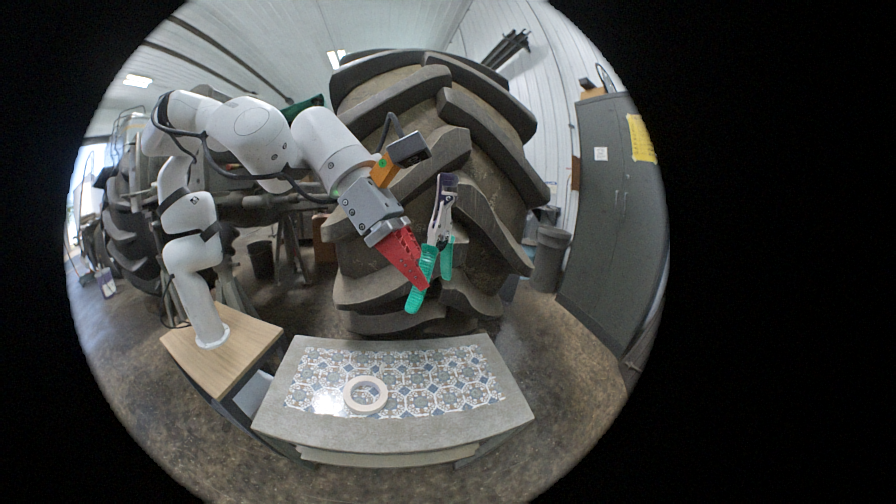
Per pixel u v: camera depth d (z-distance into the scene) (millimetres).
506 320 1155
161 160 610
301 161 246
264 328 514
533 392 557
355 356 443
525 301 1330
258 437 333
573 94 831
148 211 564
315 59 4474
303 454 327
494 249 454
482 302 587
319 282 1875
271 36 2829
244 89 5048
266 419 248
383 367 407
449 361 403
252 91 5522
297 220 2836
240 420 296
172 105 156
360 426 260
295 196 1010
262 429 224
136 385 364
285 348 531
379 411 292
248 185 827
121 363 404
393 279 518
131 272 693
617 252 572
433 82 390
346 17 2597
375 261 544
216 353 379
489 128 361
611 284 609
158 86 2427
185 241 342
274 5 1698
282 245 3085
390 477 354
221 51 2483
